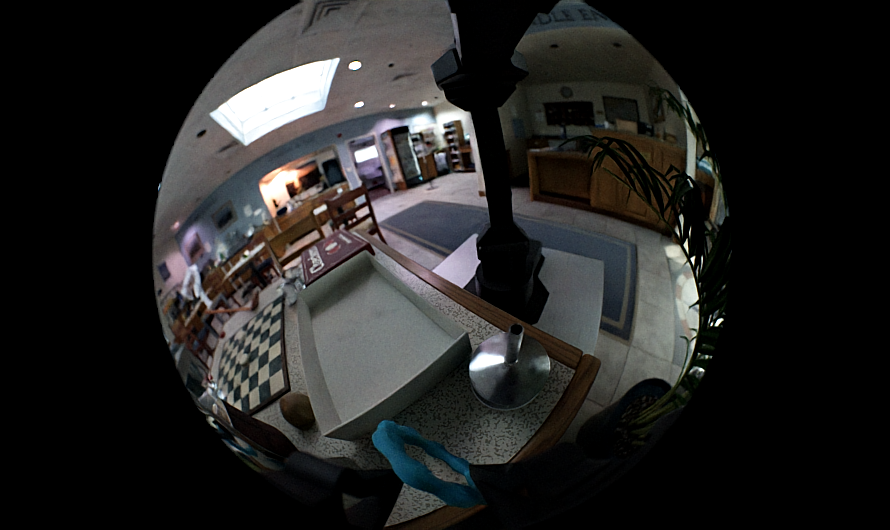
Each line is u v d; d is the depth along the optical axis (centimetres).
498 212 28.8
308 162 398.8
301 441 8.2
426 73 237.6
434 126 557.6
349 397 14.6
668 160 58.0
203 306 144.4
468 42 5.6
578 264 41.5
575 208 192.7
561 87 220.4
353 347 21.1
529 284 33.0
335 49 84.7
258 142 187.7
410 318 24.0
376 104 344.3
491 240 31.4
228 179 203.9
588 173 170.8
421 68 211.3
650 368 34.0
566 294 35.3
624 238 120.2
